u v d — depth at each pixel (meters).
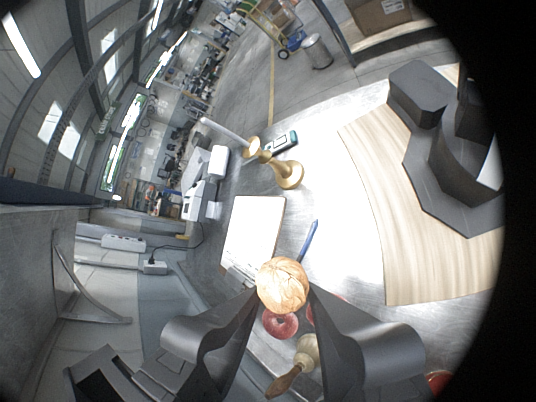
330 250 0.221
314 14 0.831
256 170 0.457
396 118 0.113
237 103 2.593
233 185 0.561
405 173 0.112
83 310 0.236
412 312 0.070
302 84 1.200
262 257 0.360
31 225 0.119
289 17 1.097
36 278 0.124
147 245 1.030
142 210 6.016
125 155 5.358
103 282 0.396
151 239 1.047
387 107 0.123
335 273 0.201
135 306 0.343
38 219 0.135
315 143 0.279
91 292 0.317
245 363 0.219
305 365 0.141
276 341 0.253
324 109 0.256
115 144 5.158
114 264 0.520
